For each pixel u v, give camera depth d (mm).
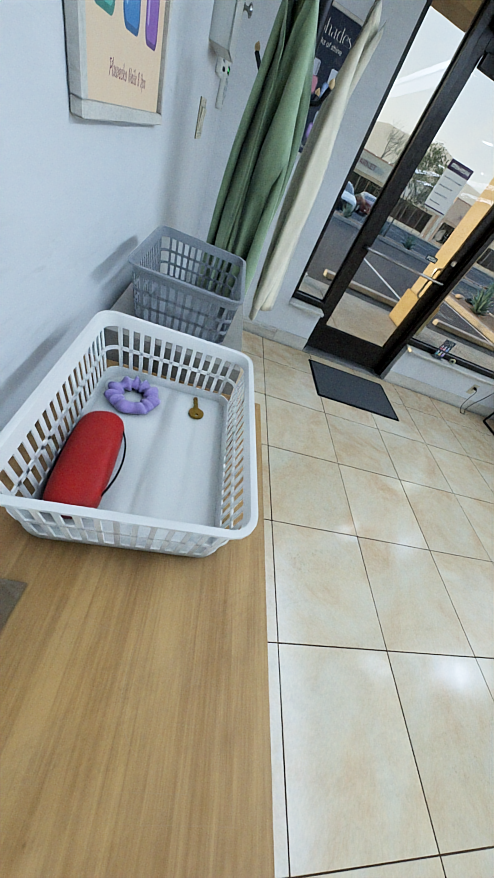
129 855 205
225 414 527
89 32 325
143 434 444
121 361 494
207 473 439
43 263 362
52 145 323
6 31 233
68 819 205
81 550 316
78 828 204
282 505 1587
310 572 1386
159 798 226
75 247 430
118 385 465
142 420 461
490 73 1709
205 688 278
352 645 1235
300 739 974
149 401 474
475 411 3529
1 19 227
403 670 1243
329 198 2066
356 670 1176
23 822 198
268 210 838
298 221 915
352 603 1359
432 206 2221
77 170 384
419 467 2325
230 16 904
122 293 717
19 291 330
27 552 298
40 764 216
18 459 277
